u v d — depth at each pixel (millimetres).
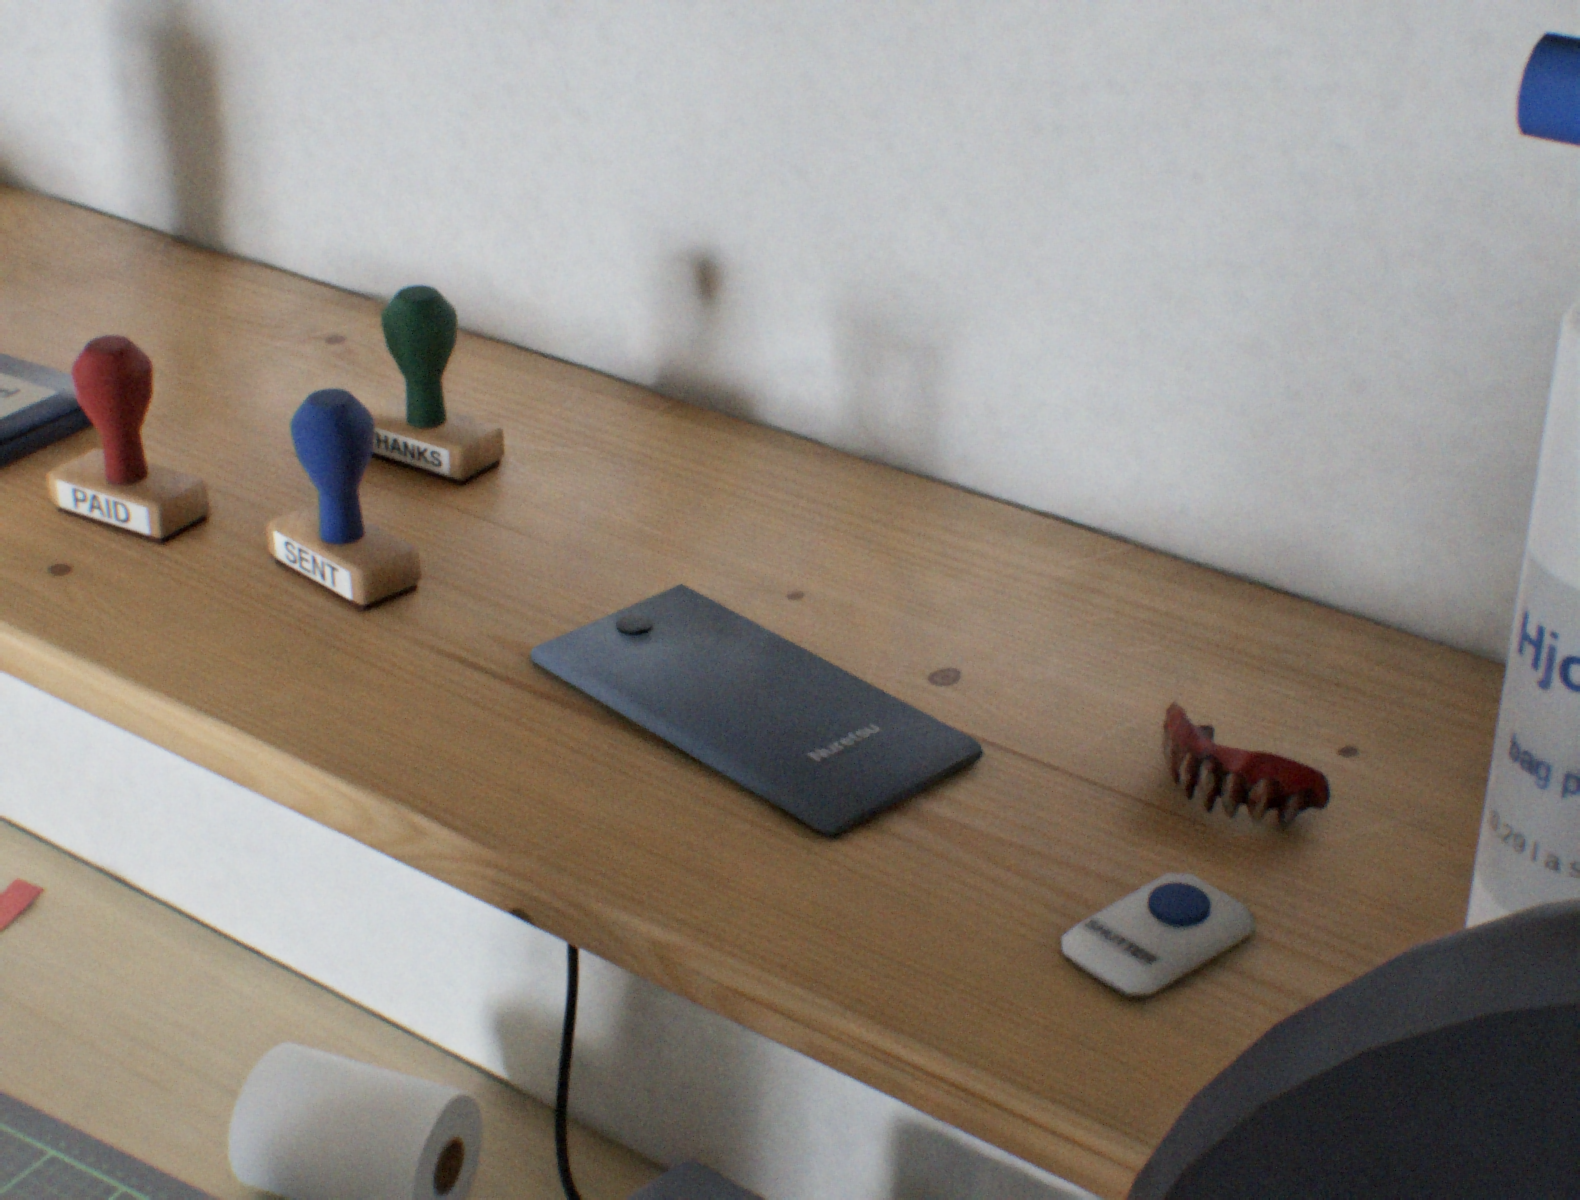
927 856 768
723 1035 1216
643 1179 1272
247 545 944
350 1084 1224
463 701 846
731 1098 1231
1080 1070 680
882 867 763
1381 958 725
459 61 1071
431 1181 1212
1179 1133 422
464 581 921
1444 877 760
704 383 1058
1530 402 834
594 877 757
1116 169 896
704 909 743
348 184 1144
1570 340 550
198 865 1444
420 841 787
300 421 886
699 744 810
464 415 1007
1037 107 906
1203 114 867
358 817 802
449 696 849
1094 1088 673
